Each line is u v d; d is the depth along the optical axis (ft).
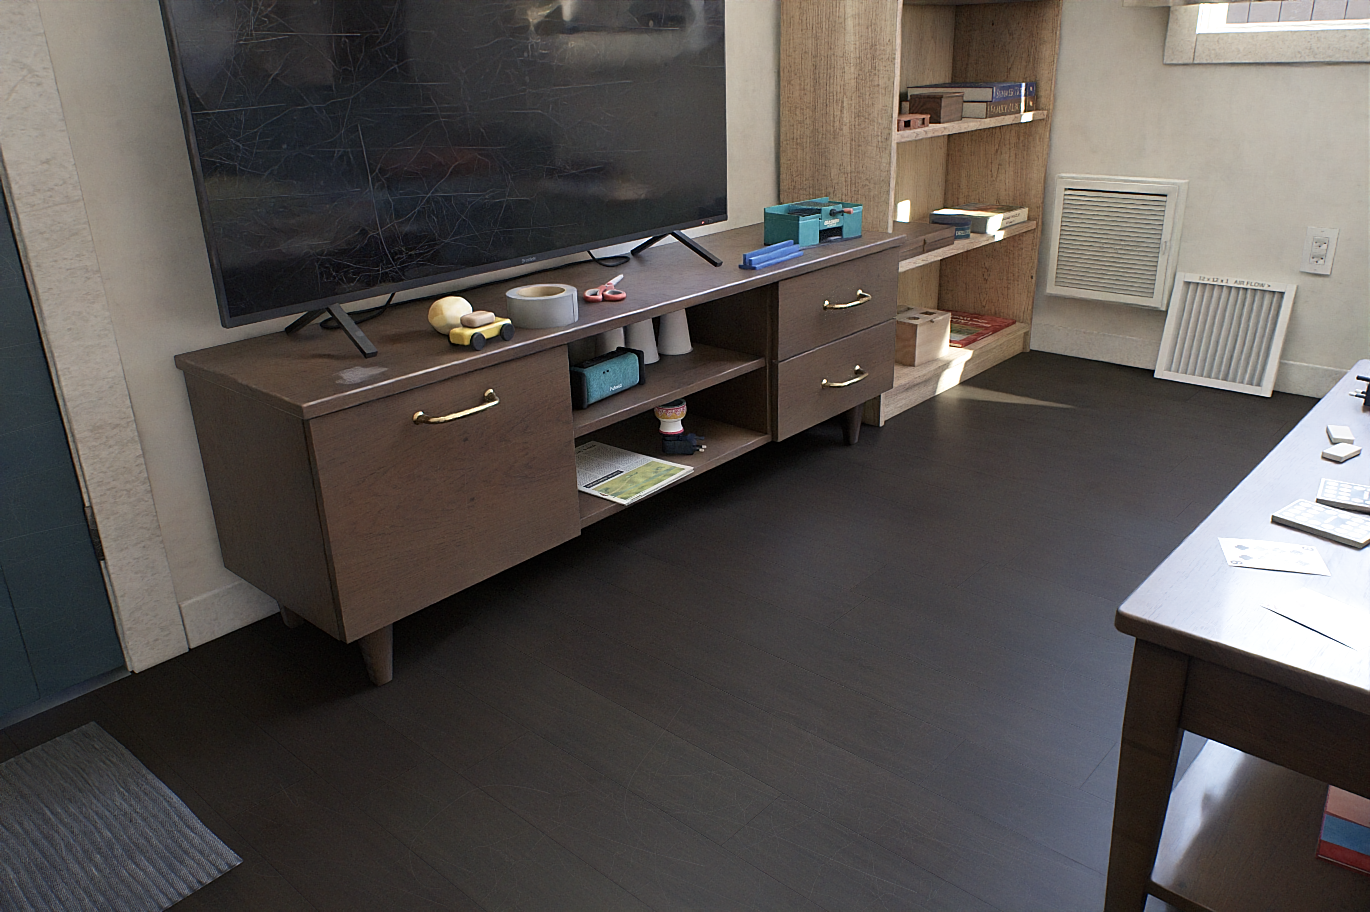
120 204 4.987
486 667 5.462
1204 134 9.004
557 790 4.541
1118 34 9.237
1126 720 3.237
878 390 8.035
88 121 4.807
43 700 5.273
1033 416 8.762
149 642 5.522
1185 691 3.123
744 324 7.030
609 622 5.849
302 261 5.064
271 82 4.758
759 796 4.464
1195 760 3.945
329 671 5.473
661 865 4.107
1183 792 3.783
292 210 4.968
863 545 6.637
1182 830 3.604
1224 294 9.189
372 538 4.871
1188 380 9.402
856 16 7.713
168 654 5.616
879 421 8.625
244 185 4.772
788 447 8.272
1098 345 10.123
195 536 5.634
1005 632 5.622
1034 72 9.665
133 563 5.366
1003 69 9.852
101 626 5.369
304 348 5.269
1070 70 9.601
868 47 7.720
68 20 4.658
